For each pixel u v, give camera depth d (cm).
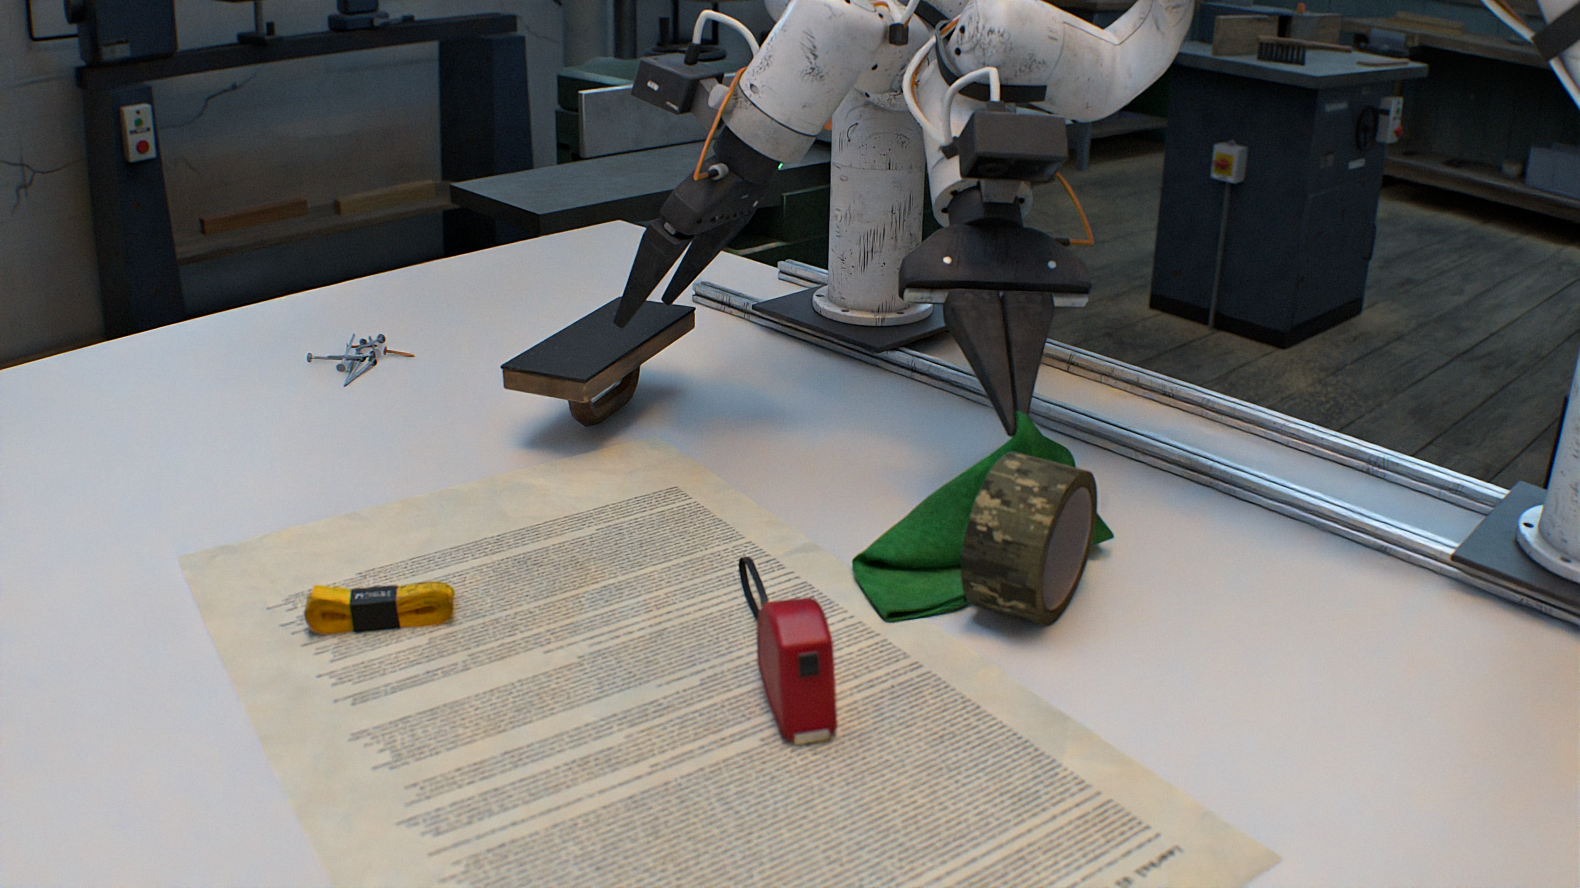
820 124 98.8
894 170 126.1
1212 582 89.9
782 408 117.4
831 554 92.9
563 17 272.8
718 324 138.4
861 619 84.8
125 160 331.7
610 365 105.9
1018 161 87.4
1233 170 386.4
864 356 128.5
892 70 100.6
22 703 71.7
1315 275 397.4
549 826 65.3
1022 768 70.6
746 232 220.8
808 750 71.9
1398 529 93.1
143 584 85.6
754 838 65.0
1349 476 106.5
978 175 89.8
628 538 94.3
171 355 127.7
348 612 80.7
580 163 214.3
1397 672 79.1
